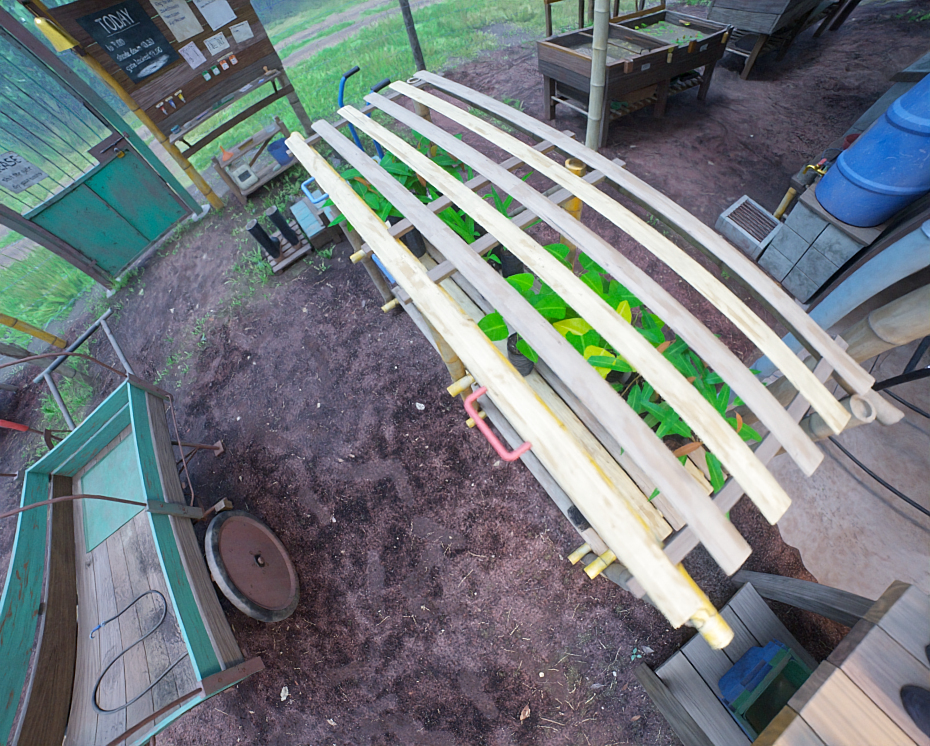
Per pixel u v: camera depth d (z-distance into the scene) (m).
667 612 0.423
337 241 2.559
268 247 2.405
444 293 0.749
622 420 0.553
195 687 1.011
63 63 1.814
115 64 1.814
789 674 0.897
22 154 6.763
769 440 0.494
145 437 1.338
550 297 0.948
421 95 1.100
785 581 0.968
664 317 0.616
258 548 1.496
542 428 0.570
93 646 1.125
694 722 0.756
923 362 1.467
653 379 0.572
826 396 0.490
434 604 1.501
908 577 1.133
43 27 1.519
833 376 0.557
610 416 0.559
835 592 0.774
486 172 0.855
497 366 0.629
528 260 0.716
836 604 0.745
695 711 0.971
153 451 1.340
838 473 1.349
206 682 0.834
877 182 1.113
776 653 0.879
